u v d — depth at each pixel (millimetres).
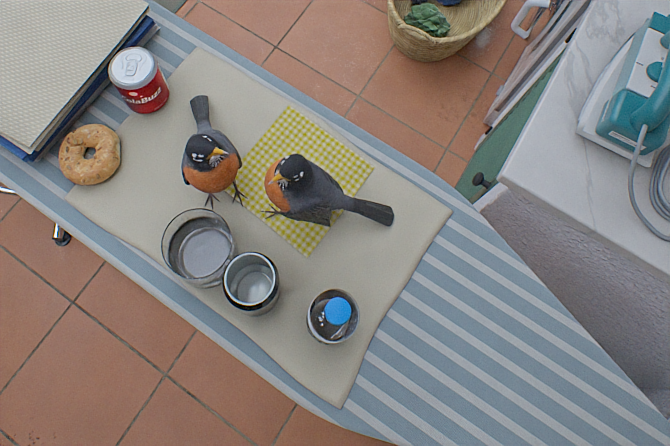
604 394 699
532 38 1481
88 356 1497
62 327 1524
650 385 1212
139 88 758
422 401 690
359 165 810
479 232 777
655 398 1200
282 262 752
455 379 701
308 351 708
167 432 1430
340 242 765
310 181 664
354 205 744
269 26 1934
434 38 1681
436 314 732
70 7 828
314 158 812
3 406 1443
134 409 1449
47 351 1499
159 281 738
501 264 760
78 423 1432
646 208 819
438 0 1961
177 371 1488
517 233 988
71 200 778
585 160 847
